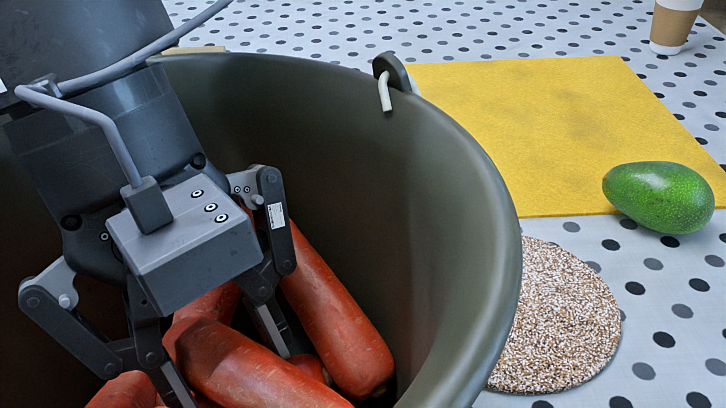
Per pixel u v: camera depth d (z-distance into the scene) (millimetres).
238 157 399
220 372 309
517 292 217
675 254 568
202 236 205
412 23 1031
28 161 255
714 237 586
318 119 366
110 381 359
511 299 213
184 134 277
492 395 453
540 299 515
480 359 192
